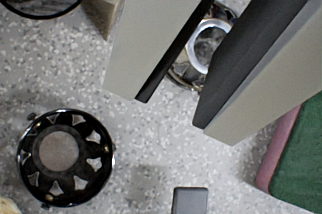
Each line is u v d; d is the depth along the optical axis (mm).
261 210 636
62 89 576
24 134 544
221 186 623
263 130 627
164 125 602
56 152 580
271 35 94
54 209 586
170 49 100
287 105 100
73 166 585
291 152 601
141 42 98
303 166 606
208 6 93
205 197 575
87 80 581
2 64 561
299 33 87
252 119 105
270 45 95
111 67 105
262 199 635
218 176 621
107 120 589
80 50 576
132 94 109
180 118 605
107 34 573
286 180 603
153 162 604
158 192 608
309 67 92
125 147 596
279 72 94
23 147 565
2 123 567
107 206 598
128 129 595
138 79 105
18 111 569
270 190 602
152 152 603
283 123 619
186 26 96
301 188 608
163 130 603
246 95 100
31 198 580
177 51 100
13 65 563
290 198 606
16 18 559
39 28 565
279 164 602
